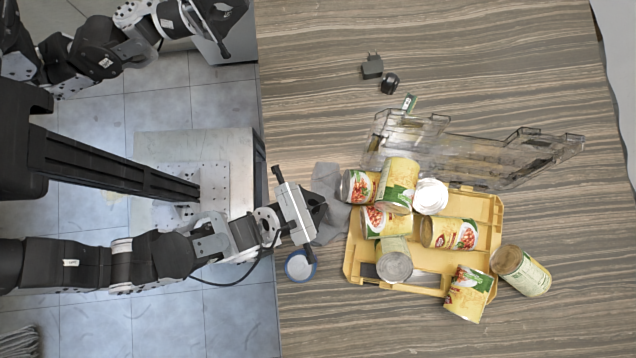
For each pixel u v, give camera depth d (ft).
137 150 3.508
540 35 2.745
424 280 2.499
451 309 2.216
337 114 2.675
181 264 1.410
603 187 2.576
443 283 2.437
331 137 2.651
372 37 2.758
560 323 2.449
